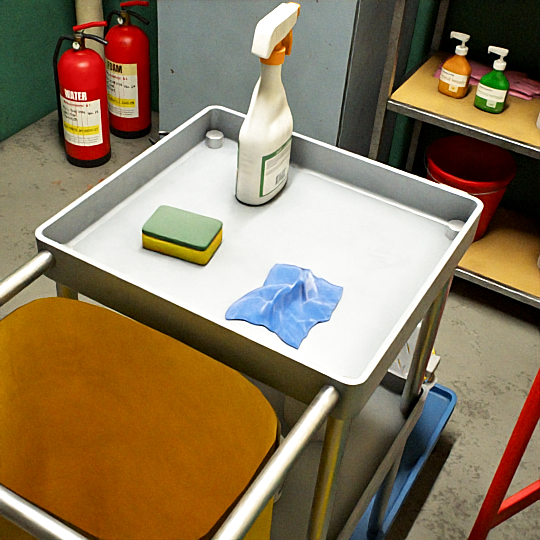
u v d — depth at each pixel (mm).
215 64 2295
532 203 2555
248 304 1015
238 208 1180
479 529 1563
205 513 1105
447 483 1937
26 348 1015
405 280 1081
